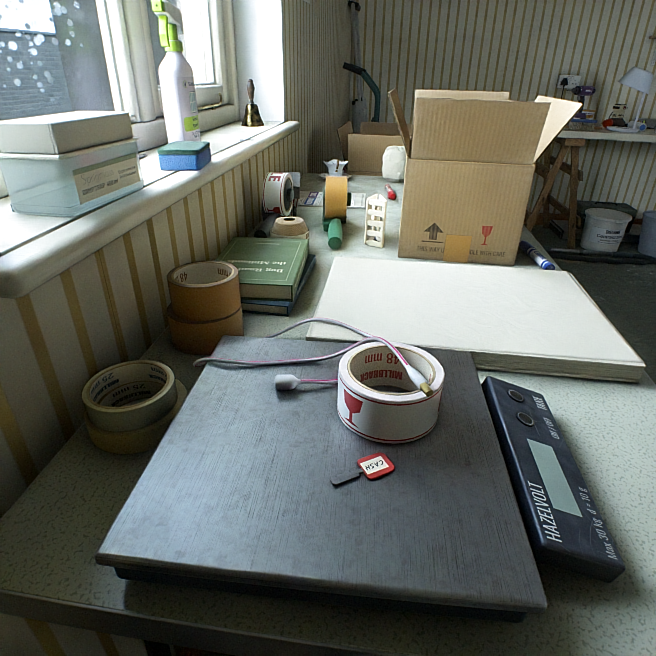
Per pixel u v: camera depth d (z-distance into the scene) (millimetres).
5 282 360
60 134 454
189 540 314
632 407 517
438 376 407
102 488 407
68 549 354
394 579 292
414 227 888
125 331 611
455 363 511
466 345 577
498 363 572
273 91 1390
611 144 3430
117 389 498
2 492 416
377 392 385
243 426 417
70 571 338
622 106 3035
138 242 626
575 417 501
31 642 464
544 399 491
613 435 476
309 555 306
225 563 300
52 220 477
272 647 307
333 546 312
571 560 321
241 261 770
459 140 787
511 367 572
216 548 309
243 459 381
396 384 470
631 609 317
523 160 795
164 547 309
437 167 827
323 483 360
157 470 369
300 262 770
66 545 357
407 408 380
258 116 1281
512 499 348
